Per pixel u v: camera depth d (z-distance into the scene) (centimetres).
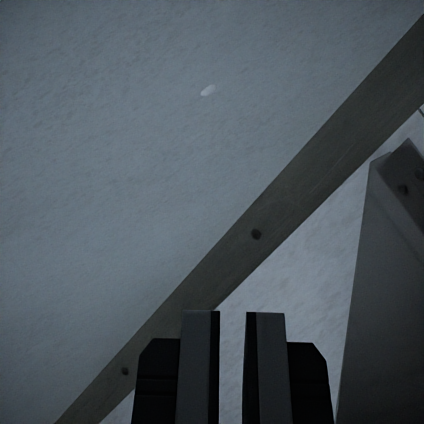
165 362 17.7
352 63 90.9
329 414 16.6
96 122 73.2
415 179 96.3
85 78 65.9
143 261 114.5
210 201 106.9
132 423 16.3
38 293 104.2
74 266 102.5
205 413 16.0
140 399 16.8
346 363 84.3
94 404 165.3
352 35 84.8
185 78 74.8
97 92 68.8
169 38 67.3
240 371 131.0
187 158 91.0
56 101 66.6
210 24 68.8
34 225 85.5
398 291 90.0
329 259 110.2
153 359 17.7
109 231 98.2
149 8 62.1
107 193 88.1
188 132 85.3
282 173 110.1
